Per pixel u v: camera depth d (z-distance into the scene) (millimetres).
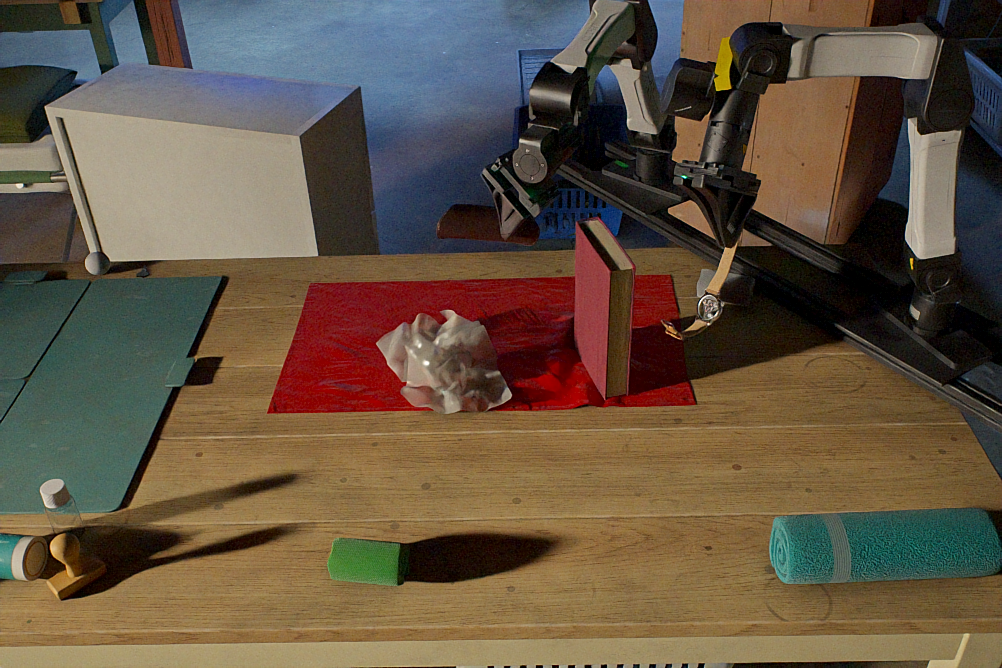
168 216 2716
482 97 4581
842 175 2909
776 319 1598
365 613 1139
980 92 3829
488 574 1181
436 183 3868
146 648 1219
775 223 1794
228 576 1191
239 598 1163
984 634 1181
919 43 1216
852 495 1269
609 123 3767
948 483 1281
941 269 1392
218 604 1157
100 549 1234
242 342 1593
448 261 1781
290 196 2538
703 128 3066
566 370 1500
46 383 1513
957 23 3775
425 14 5633
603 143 3804
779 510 1251
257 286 1732
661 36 5195
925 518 1122
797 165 2961
